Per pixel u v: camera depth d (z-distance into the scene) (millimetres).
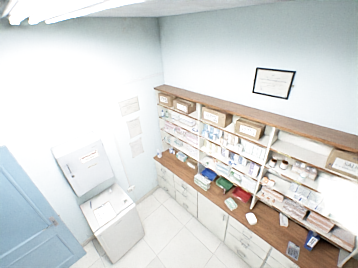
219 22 1670
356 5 1033
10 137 1567
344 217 220
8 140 1564
